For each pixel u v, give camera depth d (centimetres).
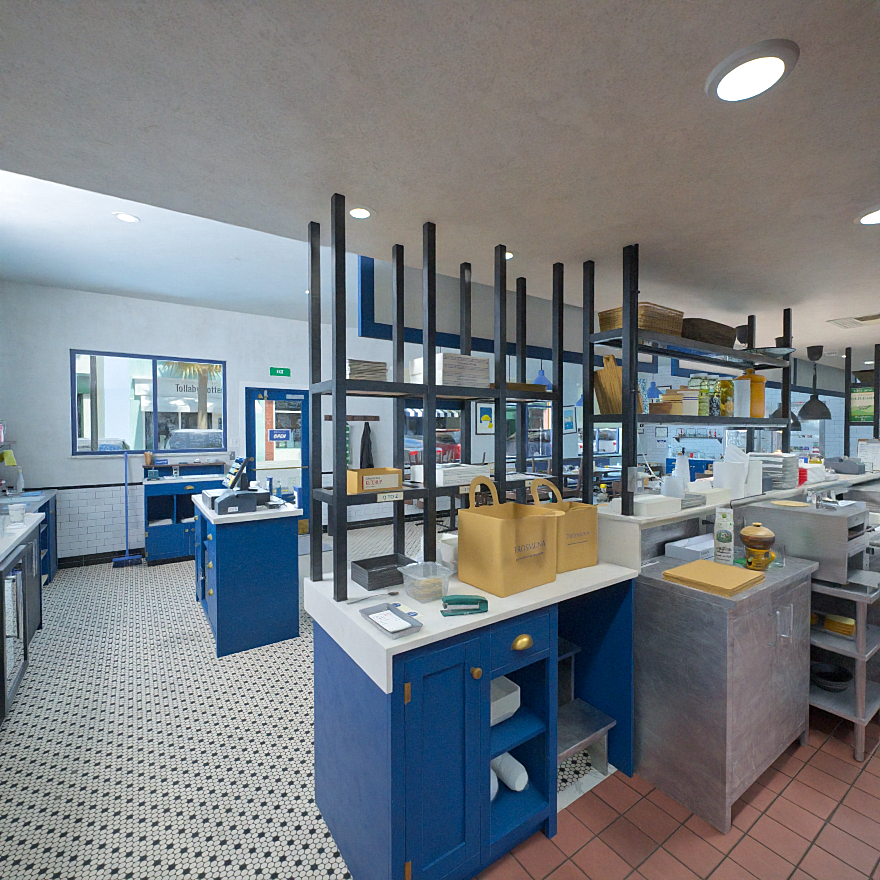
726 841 167.6
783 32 94.5
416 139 129.1
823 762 207.2
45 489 488.5
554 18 91.2
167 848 165.0
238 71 104.6
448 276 250.9
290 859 160.7
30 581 315.3
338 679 162.3
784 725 201.5
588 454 222.7
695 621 178.2
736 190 157.0
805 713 216.6
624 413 206.1
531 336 288.4
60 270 439.1
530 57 100.8
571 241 199.3
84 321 505.2
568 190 156.8
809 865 158.2
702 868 157.2
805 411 450.7
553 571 181.1
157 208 316.8
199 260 413.9
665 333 221.8
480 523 172.3
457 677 143.6
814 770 202.3
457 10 89.5
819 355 447.7
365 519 704.0
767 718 190.7
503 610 153.0
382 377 176.7
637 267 201.7
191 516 561.2
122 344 525.2
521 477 221.5
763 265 228.9
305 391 647.6
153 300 541.0
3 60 101.3
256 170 144.4
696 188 155.7
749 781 181.5
